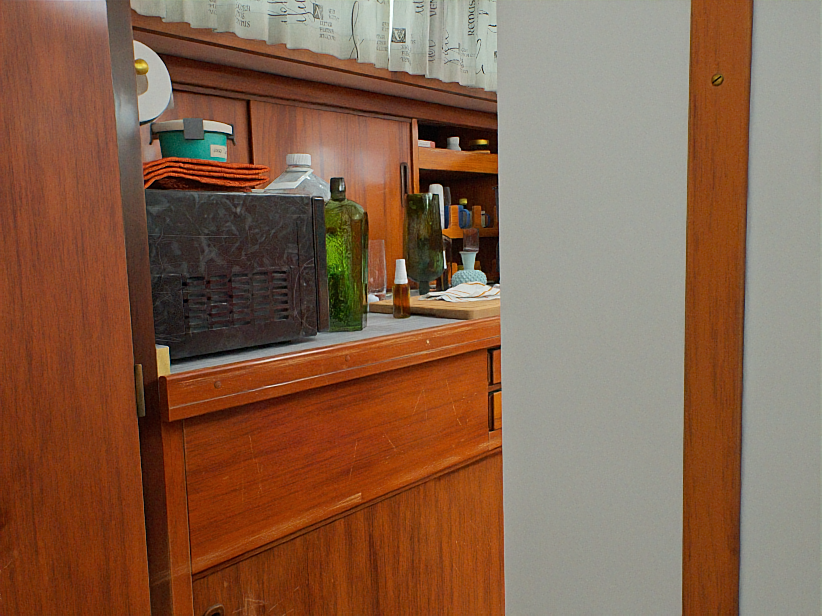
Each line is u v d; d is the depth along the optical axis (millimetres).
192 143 1117
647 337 393
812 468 342
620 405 408
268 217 1063
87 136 769
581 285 418
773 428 352
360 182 1916
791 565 353
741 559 369
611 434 414
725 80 347
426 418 1264
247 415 979
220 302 1023
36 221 723
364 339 1118
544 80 422
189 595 928
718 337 361
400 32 1650
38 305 727
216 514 951
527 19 426
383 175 1980
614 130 394
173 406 869
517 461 464
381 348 1135
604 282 408
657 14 372
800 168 332
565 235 422
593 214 408
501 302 460
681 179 371
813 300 334
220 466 951
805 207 332
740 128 344
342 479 1119
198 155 1123
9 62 695
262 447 1001
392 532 1230
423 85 1794
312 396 1064
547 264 433
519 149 439
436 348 1237
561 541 446
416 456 1249
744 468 364
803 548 348
